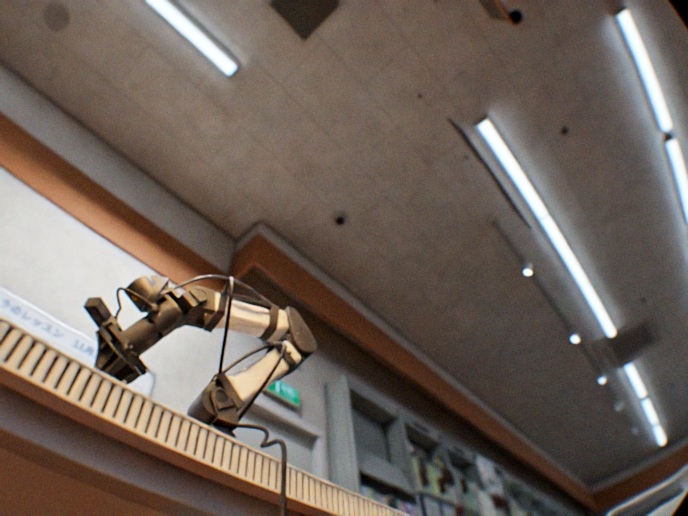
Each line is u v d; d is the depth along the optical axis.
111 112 2.974
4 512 0.599
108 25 2.584
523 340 4.734
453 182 3.402
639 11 2.466
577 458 7.065
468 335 4.645
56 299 2.002
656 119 2.982
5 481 0.499
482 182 3.403
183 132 3.095
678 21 2.441
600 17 2.536
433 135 3.140
